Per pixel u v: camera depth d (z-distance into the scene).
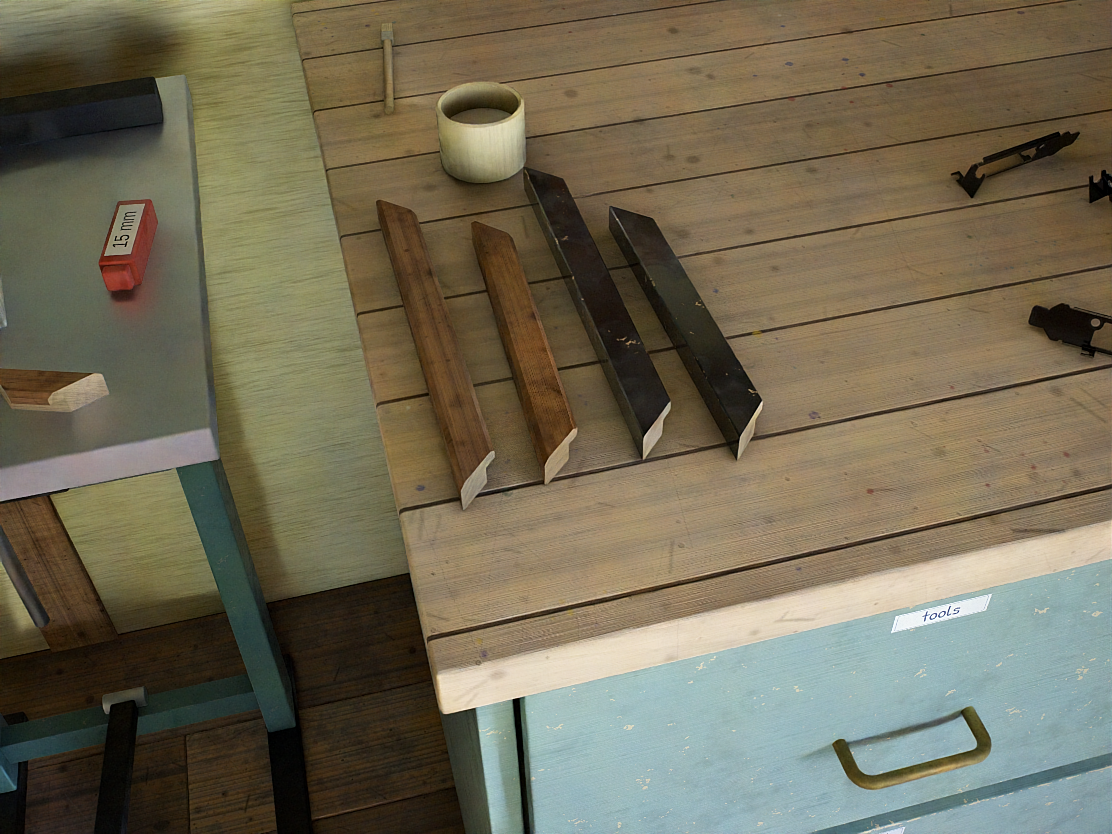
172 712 1.532
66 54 1.158
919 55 1.051
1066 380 0.758
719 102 1.002
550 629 0.633
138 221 0.862
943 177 0.919
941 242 0.861
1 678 1.685
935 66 1.037
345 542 1.722
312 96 1.024
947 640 0.727
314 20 1.122
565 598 0.647
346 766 1.578
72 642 1.710
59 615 1.666
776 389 0.758
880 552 0.664
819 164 0.934
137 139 0.982
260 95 1.236
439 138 0.921
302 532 1.687
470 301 0.826
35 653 1.713
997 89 1.008
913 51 1.057
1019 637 0.747
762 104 0.999
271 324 1.434
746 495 0.696
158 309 0.827
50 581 1.618
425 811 1.531
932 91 1.008
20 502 1.512
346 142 0.971
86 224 0.900
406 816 1.527
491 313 0.816
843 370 0.769
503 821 0.779
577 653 0.631
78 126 0.982
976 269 0.839
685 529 0.679
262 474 1.593
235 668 1.689
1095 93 1.001
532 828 0.768
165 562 1.659
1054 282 0.827
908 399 0.749
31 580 1.608
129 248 0.840
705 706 0.708
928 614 0.700
